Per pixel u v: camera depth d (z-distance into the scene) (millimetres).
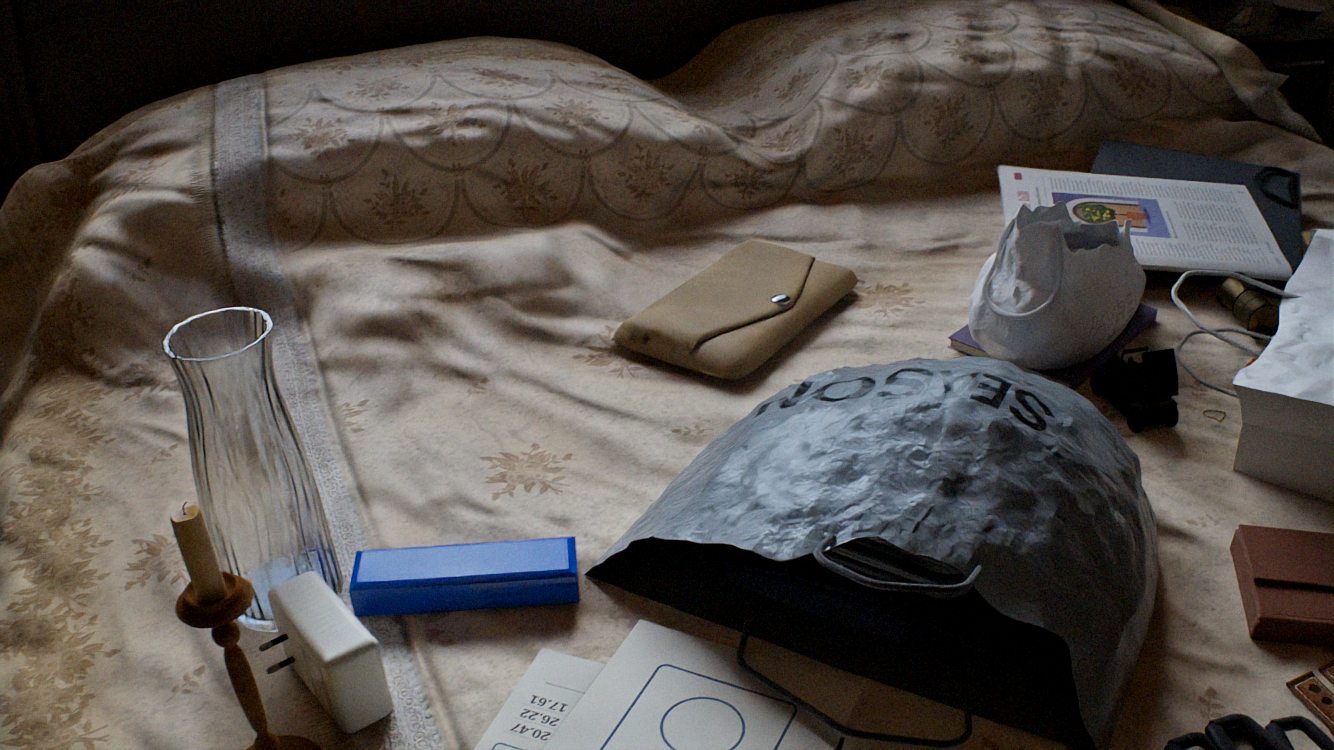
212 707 638
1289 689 614
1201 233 1112
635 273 1122
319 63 1341
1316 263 884
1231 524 756
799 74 1408
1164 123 1395
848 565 682
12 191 1161
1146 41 1418
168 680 657
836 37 1436
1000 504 613
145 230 1049
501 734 620
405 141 1141
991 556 594
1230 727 562
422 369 976
